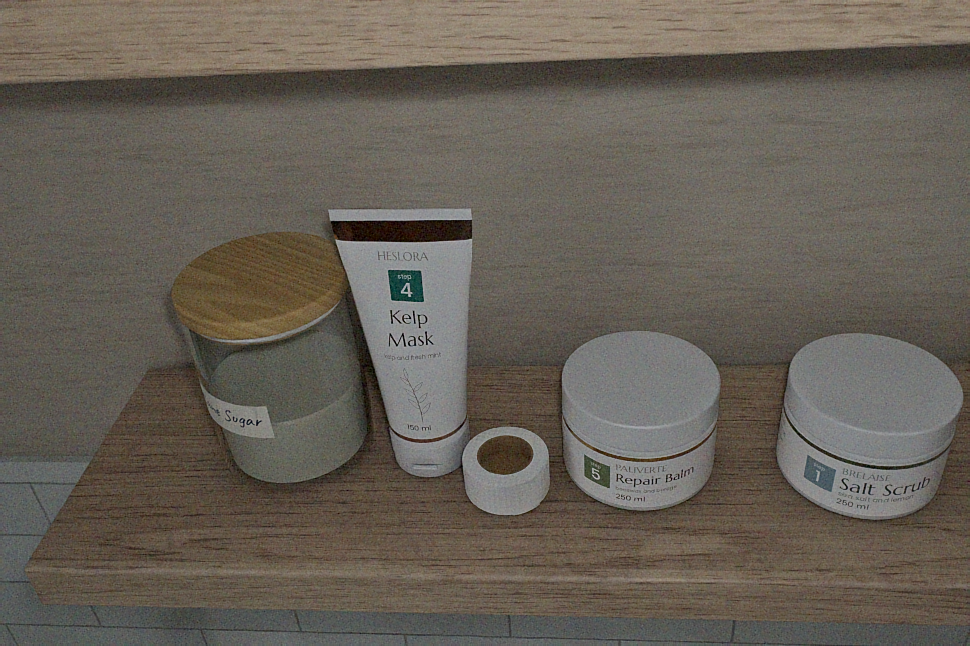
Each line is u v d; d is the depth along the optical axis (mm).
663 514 523
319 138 570
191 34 332
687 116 542
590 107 544
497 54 327
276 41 331
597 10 315
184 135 576
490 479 521
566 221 590
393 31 325
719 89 531
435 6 319
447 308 504
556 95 541
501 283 621
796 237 583
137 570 517
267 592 518
